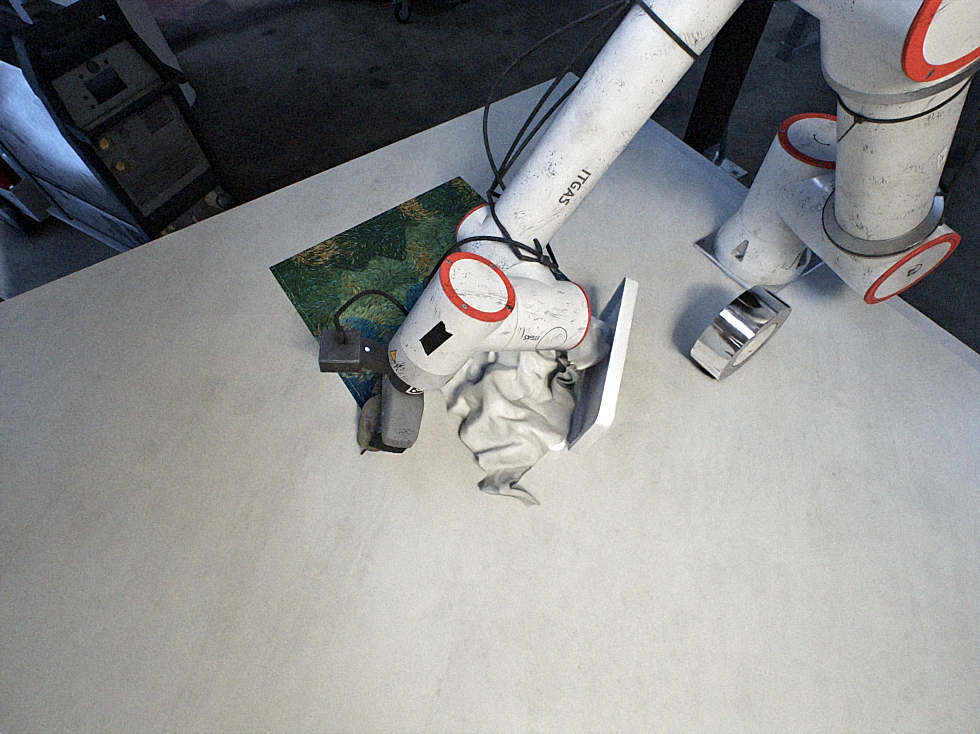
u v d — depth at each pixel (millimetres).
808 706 554
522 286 529
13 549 664
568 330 560
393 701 567
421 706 564
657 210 954
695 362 782
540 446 670
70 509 690
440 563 641
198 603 625
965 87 408
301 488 696
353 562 644
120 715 567
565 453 712
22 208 1921
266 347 818
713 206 955
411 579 632
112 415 762
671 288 857
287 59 2691
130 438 742
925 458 694
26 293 891
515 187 560
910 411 730
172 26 2906
